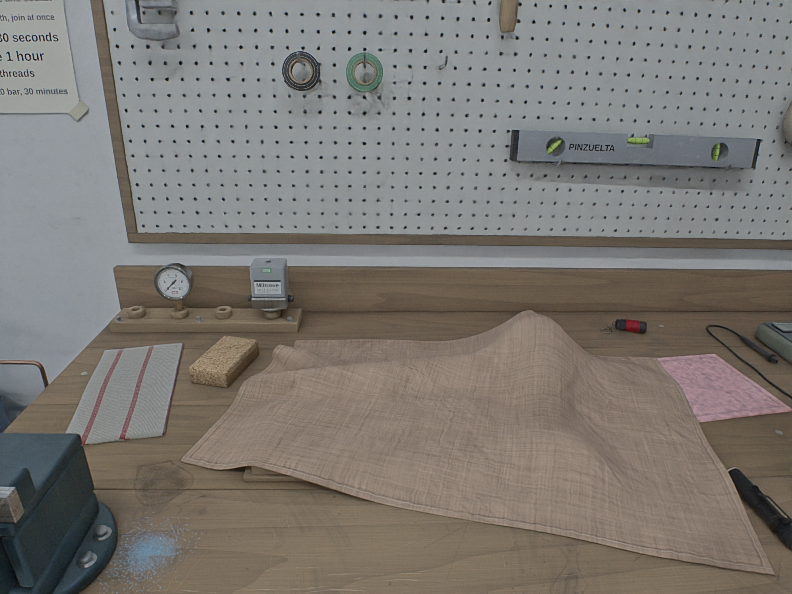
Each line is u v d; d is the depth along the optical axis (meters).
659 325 1.040
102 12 0.833
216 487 0.613
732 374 0.865
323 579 0.505
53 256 1.014
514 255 1.060
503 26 0.841
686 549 0.539
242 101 0.902
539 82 0.913
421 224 1.003
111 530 0.529
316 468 0.619
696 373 0.866
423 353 0.913
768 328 0.963
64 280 1.035
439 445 0.660
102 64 0.864
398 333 0.984
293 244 1.029
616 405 0.774
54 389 0.785
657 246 1.039
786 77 0.926
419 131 0.936
